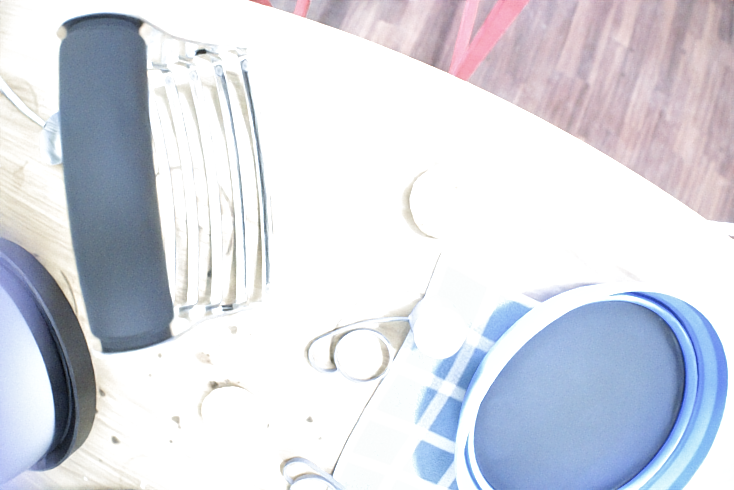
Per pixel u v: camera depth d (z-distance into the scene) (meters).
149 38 0.125
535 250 0.209
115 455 0.241
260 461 0.234
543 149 0.202
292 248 0.215
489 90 1.008
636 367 0.209
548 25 0.972
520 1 0.413
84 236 0.107
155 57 0.154
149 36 0.124
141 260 0.115
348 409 0.226
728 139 0.981
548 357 0.211
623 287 0.174
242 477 0.237
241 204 0.210
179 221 0.215
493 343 0.215
